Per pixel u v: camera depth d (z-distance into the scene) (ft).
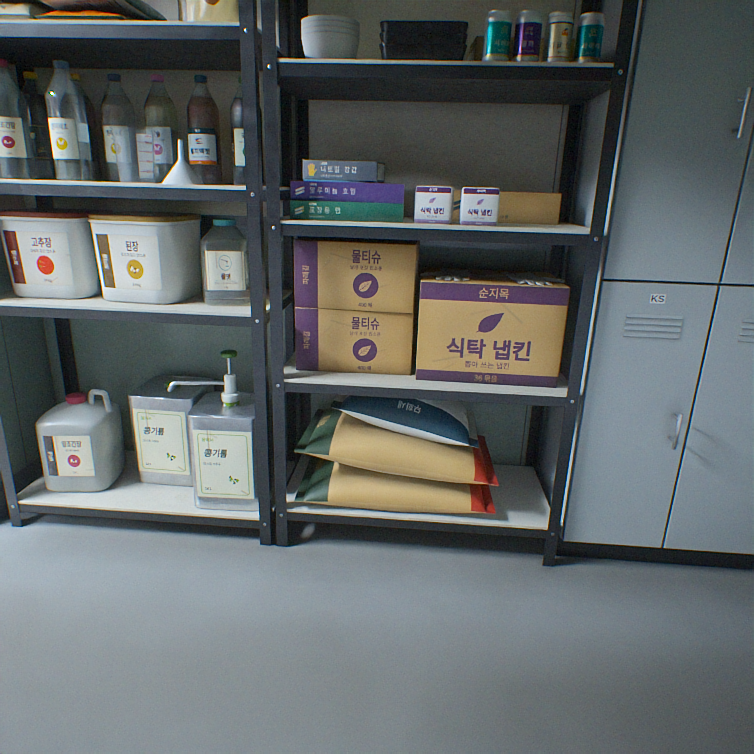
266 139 4.873
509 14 4.598
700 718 4.269
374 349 5.704
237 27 4.634
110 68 6.040
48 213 5.445
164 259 5.497
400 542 6.276
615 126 4.624
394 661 4.700
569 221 6.194
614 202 4.880
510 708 4.305
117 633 4.905
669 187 4.792
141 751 3.899
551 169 6.047
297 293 5.589
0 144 5.232
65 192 5.163
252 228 5.117
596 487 5.700
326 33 4.796
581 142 5.943
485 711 4.274
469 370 5.553
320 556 6.000
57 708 4.196
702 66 4.501
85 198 6.545
